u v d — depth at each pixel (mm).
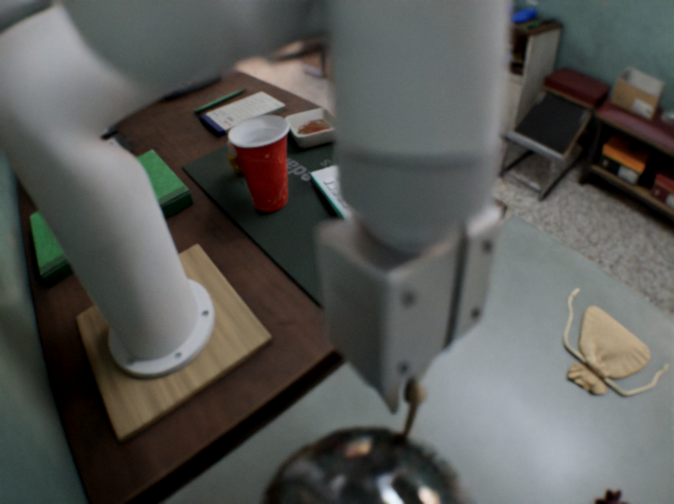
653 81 1543
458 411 344
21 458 228
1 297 358
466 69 124
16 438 238
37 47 192
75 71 210
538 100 1860
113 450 331
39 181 232
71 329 434
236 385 378
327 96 2702
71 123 223
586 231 1619
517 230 505
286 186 548
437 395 358
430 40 118
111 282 305
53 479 260
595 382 340
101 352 399
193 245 524
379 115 138
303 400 364
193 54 110
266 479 313
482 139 142
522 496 283
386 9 117
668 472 266
